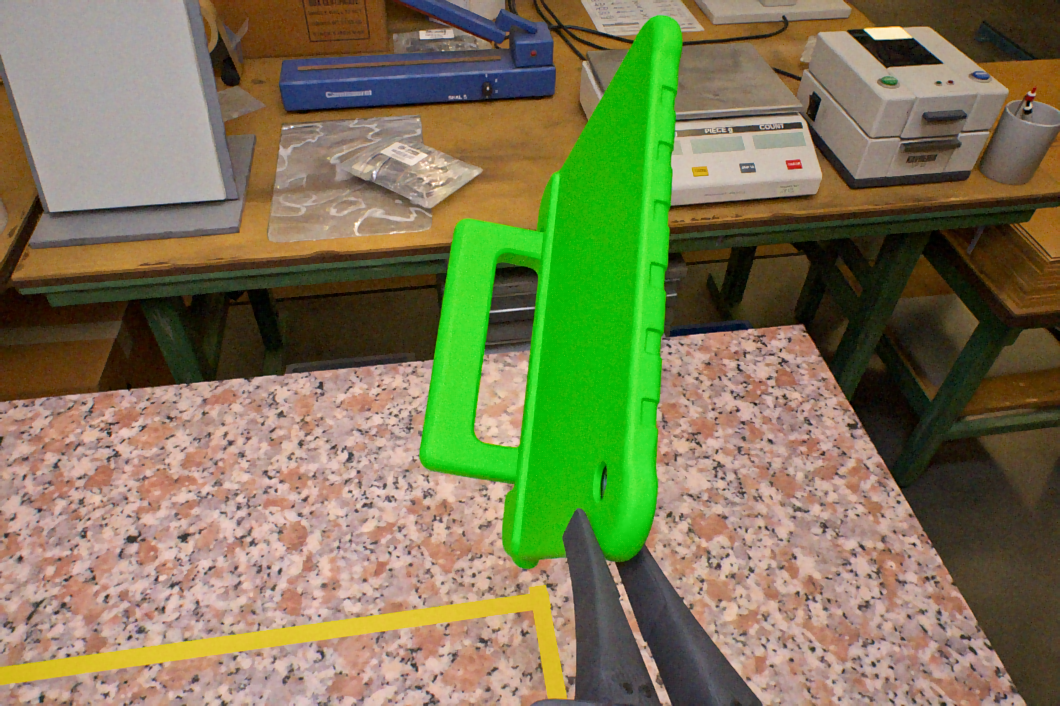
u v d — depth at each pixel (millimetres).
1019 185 1162
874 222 1134
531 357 491
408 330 2187
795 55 1473
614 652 253
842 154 1156
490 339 1283
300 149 1205
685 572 836
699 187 1071
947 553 1706
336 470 925
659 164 350
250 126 1253
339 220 1073
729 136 1101
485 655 768
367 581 823
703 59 1219
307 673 753
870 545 863
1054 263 1293
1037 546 1722
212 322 1515
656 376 320
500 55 1318
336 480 915
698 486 916
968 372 1535
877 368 2107
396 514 883
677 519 884
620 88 415
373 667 758
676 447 957
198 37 988
